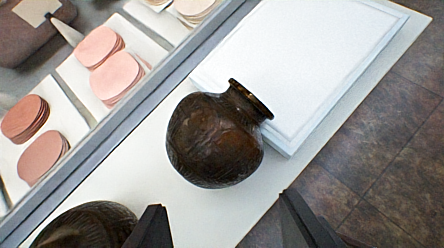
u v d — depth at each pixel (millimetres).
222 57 365
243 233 300
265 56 348
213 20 409
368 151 1002
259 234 987
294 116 305
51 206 381
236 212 312
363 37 322
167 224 96
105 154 393
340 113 326
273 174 318
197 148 227
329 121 326
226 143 224
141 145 382
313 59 327
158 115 395
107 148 396
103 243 227
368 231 901
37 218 380
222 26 433
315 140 321
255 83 335
